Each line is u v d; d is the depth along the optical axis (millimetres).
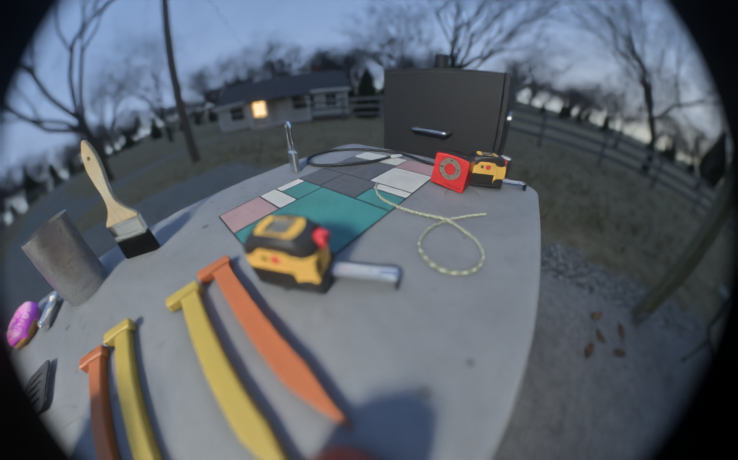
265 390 114
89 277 150
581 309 743
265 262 173
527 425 406
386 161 509
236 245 256
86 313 123
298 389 109
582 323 677
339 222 290
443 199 339
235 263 227
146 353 115
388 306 178
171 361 116
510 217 286
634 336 472
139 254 230
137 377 91
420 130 593
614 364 429
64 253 110
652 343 371
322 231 172
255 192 396
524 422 420
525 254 217
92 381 60
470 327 152
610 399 317
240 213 325
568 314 747
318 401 103
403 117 652
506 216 289
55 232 98
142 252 232
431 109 574
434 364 130
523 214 292
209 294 185
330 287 199
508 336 138
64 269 108
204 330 139
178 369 112
